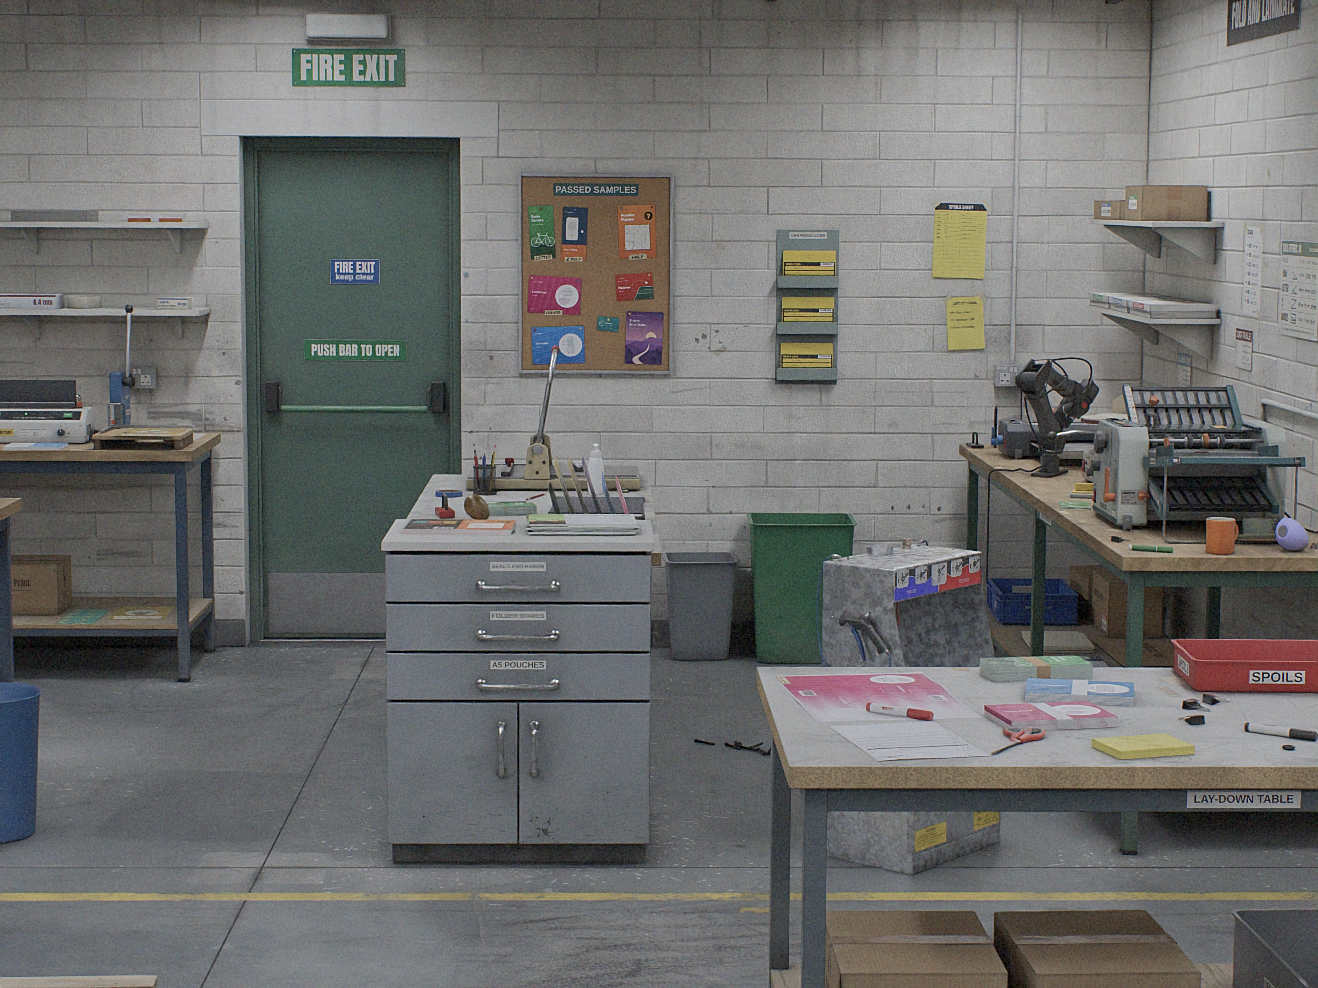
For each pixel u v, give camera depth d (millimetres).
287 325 9968
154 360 9805
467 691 6642
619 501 8263
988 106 9754
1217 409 7554
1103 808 4278
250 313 9920
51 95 9675
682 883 6550
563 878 6592
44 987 4793
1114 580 9034
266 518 10058
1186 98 9155
